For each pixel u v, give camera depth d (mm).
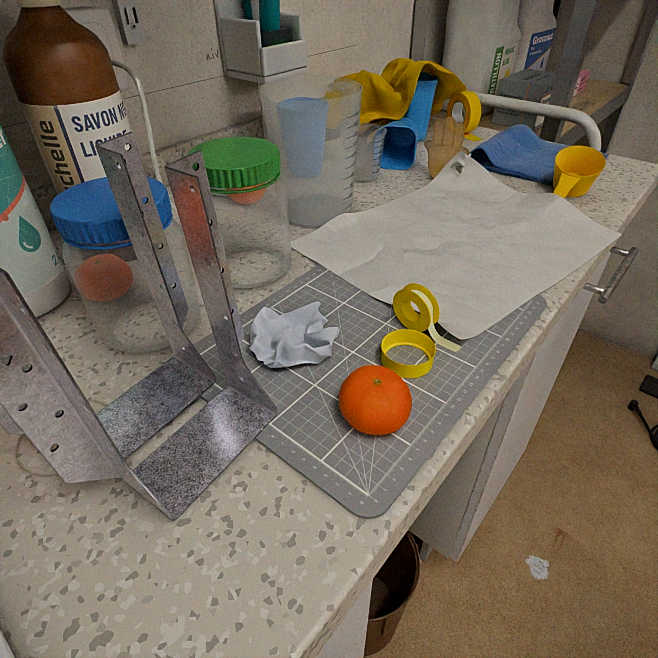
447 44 1019
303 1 753
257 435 335
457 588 1077
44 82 397
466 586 1080
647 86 1287
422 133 809
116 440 333
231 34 644
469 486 846
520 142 772
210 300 304
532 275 494
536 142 778
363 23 879
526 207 604
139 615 250
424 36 986
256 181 415
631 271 1556
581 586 1079
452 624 1021
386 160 746
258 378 378
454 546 989
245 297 470
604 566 1112
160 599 256
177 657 235
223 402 355
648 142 1349
